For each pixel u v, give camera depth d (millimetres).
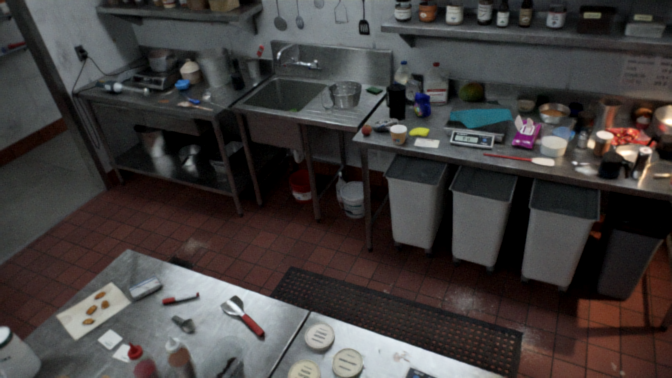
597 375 2338
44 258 3387
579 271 2890
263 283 3019
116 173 3993
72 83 3560
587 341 2497
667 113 2444
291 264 3138
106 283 1867
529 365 2410
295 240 3329
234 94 3259
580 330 2553
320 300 2863
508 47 2724
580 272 2883
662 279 2791
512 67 2780
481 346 2516
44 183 4214
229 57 3639
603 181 2143
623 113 2625
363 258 3131
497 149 2429
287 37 3342
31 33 3221
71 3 3434
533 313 2667
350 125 2766
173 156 3932
